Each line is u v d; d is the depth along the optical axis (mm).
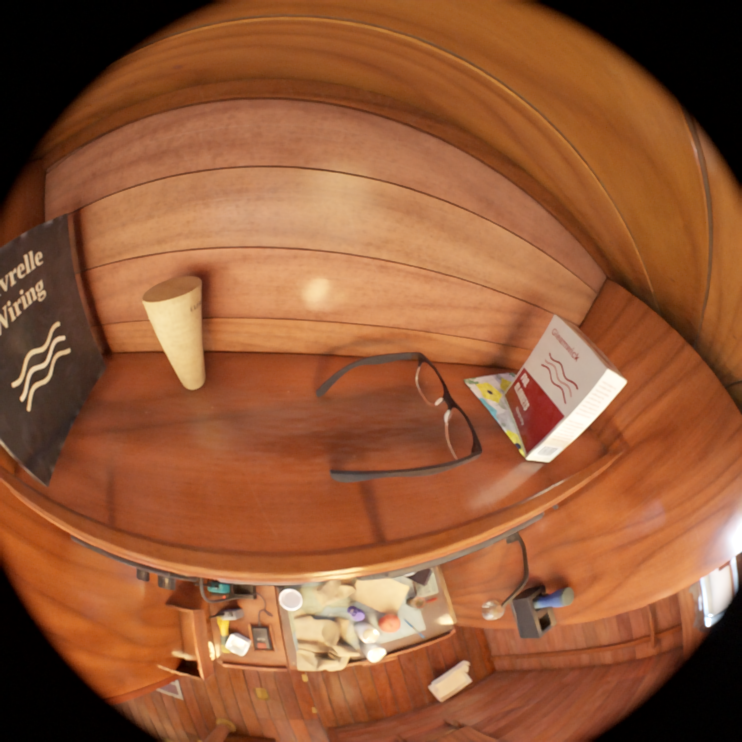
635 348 264
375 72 71
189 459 166
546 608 315
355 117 128
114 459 129
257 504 161
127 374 200
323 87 93
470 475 230
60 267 68
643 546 174
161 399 197
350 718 442
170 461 157
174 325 154
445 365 375
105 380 179
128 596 160
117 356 212
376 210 207
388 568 149
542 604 310
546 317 357
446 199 205
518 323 355
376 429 249
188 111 67
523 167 164
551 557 384
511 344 388
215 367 254
